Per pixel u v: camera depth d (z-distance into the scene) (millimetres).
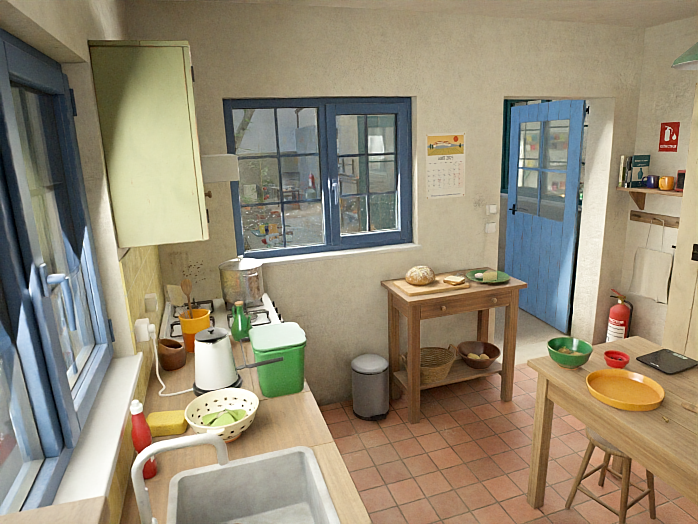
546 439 2126
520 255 4759
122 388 1379
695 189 2792
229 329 2304
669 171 3285
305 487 1369
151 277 2217
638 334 3695
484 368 3158
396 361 3179
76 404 1109
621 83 3364
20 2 836
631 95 3417
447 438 2792
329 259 2947
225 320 2425
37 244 959
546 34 3083
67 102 1294
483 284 2947
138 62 1432
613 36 3251
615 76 3333
